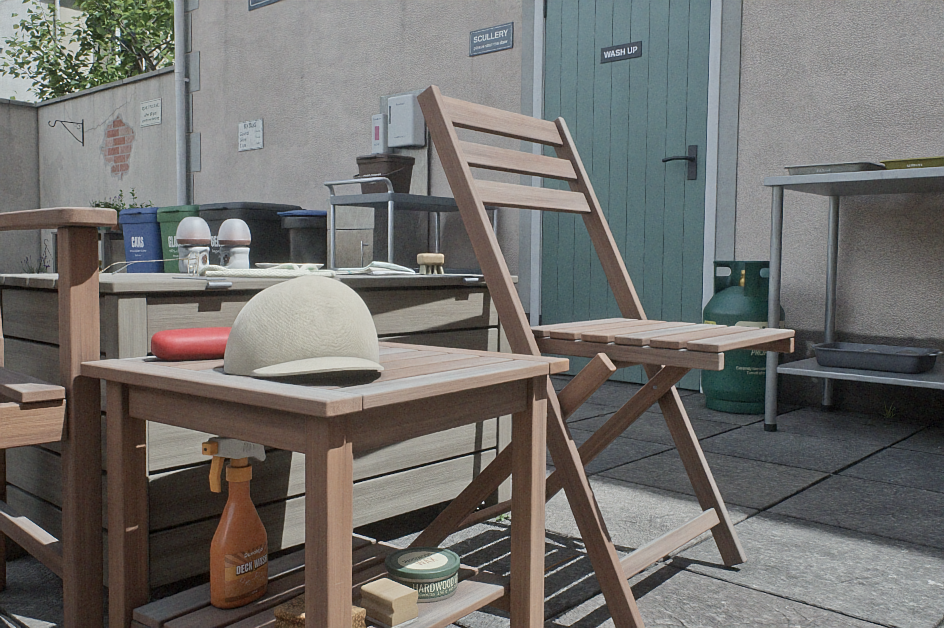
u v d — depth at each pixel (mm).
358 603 1134
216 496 1406
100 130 7494
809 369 2839
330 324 986
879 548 1736
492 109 1624
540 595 1201
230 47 6089
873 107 3220
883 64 3191
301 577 1224
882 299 3224
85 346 1117
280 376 973
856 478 2291
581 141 4110
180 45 6406
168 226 5633
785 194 3455
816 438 2801
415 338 1727
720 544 1615
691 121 3721
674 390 1669
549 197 1647
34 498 1518
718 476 2294
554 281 4250
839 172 2744
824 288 3365
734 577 1567
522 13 4310
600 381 1318
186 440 1360
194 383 956
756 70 3516
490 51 4461
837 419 3142
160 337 1112
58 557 1188
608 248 1735
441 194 4748
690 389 3827
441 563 1170
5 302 1571
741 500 2069
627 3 3912
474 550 1694
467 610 1130
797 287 3436
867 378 2698
